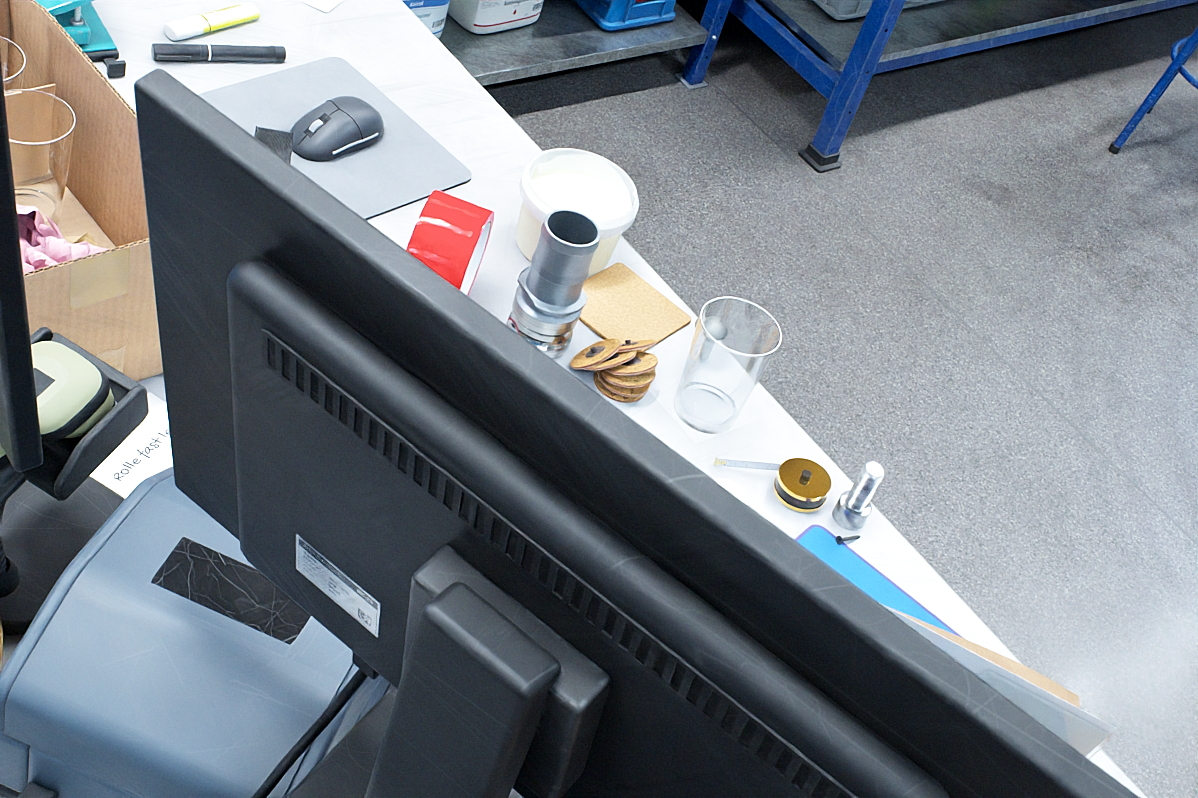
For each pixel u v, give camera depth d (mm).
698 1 3809
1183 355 3304
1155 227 3637
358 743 925
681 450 1456
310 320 717
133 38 1674
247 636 1011
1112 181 3732
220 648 1001
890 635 609
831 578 620
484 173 1672
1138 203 3692
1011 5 3783
